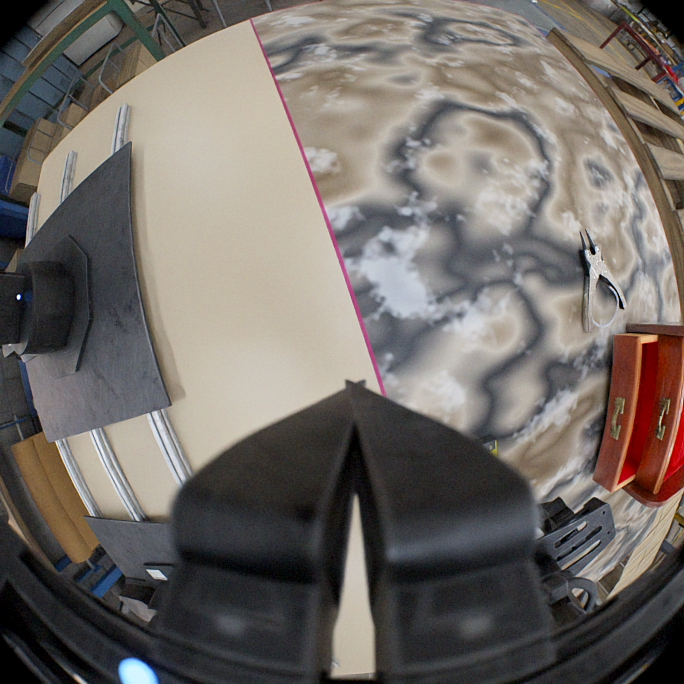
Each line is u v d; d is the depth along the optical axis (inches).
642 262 10.05
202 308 11.08
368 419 2.26
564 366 10.77
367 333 10.94
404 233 10.60
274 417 11.33
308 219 10.70
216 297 11.03
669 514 16.58
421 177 10.38
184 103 10.25
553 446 11.07
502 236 10.45
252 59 9.92
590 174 9.82
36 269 7.35
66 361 10.13
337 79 9.99
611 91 8.18
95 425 10.69
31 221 10.31
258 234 10.79
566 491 11.26
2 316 5.79
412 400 11.08
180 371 11.32
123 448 11.81
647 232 9.82
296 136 10.36
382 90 10.00
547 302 10.59
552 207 10.20
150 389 10.37
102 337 10.29
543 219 10.28
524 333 10.73
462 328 10.81
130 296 10.10
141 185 10.71
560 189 10.07
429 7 8.88
